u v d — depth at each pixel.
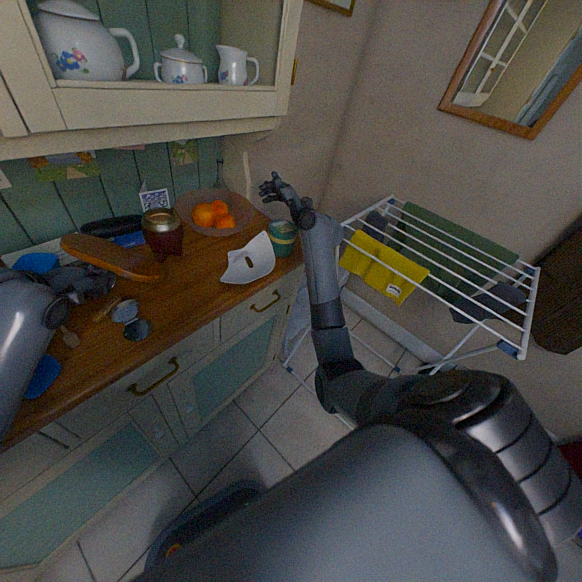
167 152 0.761
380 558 0.097
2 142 0.359
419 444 0.133
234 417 1.275
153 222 0.607
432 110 1.113
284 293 0.920
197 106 0.505
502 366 1.411
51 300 0.320
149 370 0.584
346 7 0.961
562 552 1.133
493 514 0.126
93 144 0.435
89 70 0.407
